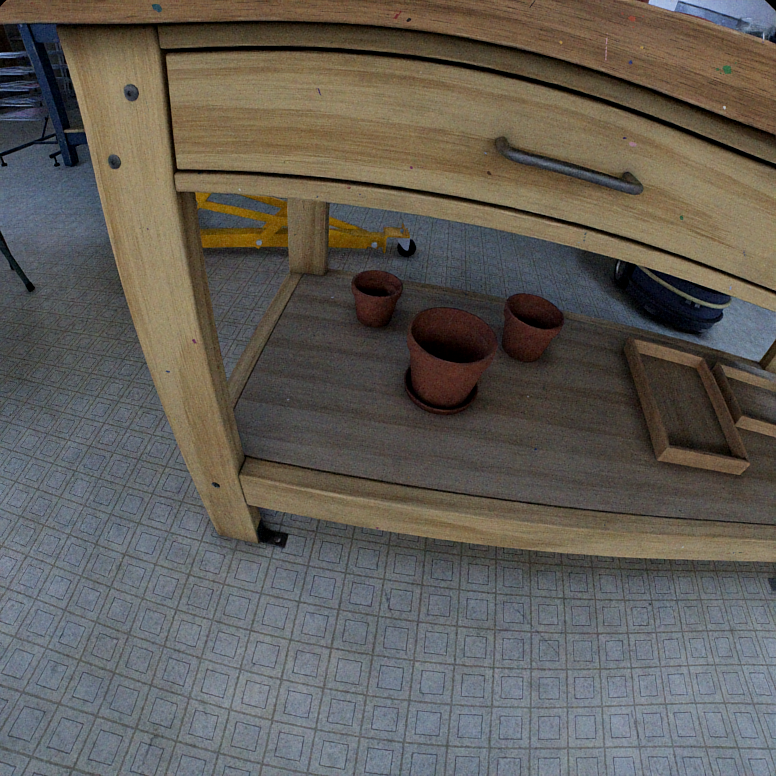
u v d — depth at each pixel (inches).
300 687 25.12
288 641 27.24
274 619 28.19
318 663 26.45
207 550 31.00
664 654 27.87
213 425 21.84
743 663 27.19
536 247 72.77
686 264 12.52
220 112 11.12
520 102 10.17
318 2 7.38
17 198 73.64
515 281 63.27
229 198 74.39
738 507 26.75
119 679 23.15
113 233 14.29
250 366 31.35
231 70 10.18
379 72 10.08
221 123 11.38
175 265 15.16
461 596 30.95
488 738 23.68
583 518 25.47
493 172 11.76
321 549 32.45
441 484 26.26
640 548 26.27
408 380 31.78
